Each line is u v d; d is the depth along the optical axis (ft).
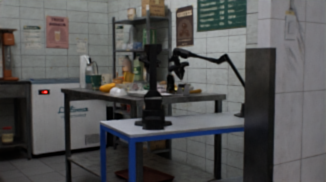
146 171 9.765
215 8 11.856
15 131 15.595
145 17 13.261
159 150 13.839
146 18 13.200
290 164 6.408
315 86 6.655
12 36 14.265
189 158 13.286
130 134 6.028
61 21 16.555
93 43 17.470
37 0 15.924
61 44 16.625
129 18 14.511
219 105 9.066
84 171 12.791
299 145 6.512
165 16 14.048
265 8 5.948
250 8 6.196
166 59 14.126
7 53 14.544
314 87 6.641
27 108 14.107
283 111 6.209
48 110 14.500
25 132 15.094
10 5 15.338
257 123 6.183
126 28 16.431
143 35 13.910
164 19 13.681
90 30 17.344
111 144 16.605
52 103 14.569
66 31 16.711
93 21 17.397
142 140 6.130
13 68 15.569
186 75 13.202
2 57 14.670
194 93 9.266
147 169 9.901
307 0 6.365
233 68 8.053
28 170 12.909
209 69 12.222
